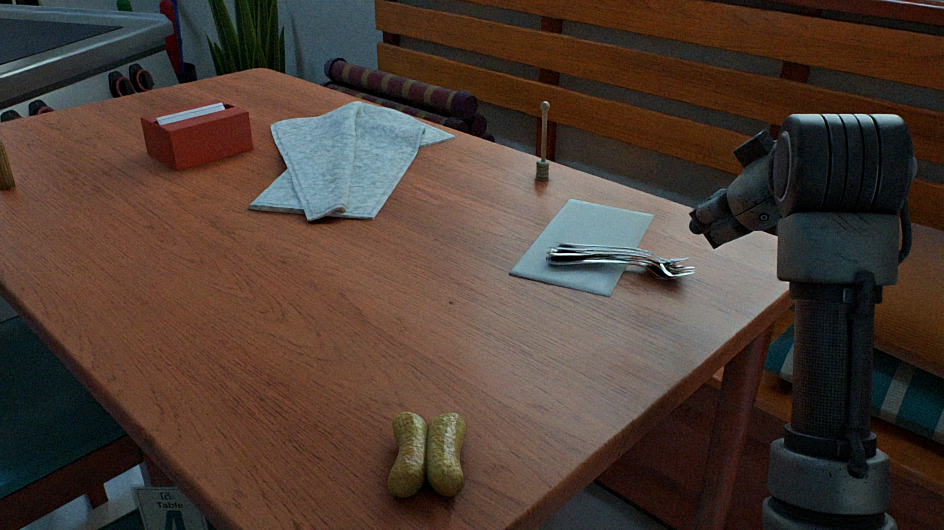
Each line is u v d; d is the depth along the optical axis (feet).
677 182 5.587
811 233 1.637
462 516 1.754
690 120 5.184
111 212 3.185
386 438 1.983
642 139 5.477
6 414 3.541
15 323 4.192
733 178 5.260
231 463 1.898
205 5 9.440
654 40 5.323
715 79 4.929
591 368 2.254
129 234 3.006
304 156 3.663
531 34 5.855
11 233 3.008
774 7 4.670
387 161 3.677
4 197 3.315
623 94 5.653
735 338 2.408
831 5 4.260
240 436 1.985
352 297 2.599
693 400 4.132
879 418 3.565
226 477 1.856
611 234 3.025
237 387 2.164
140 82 6.530
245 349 2.327
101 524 4.849
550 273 2.744
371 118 4.221
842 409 1.636
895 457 3.411
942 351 3.205
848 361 1.635
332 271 2.756
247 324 2.449
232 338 2.379
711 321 2.480
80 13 6.998
